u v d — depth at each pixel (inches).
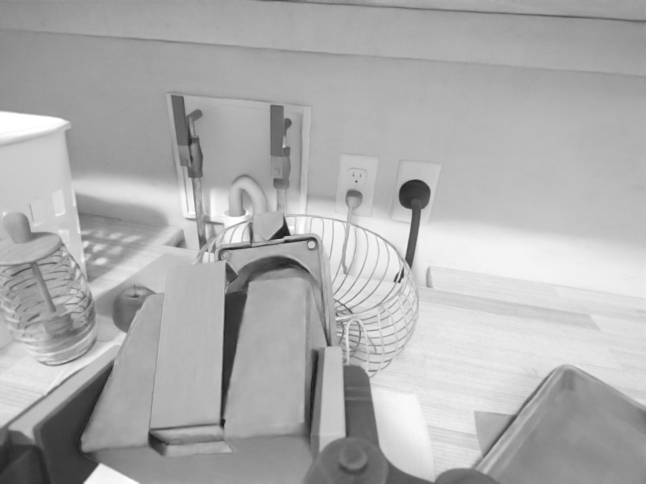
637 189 21.41
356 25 19.53
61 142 17.71
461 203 23.87
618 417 15.47
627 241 22.96
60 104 26.12
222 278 3.45
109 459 3.19
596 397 16.04
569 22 17.72
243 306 3.89
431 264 26.48
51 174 17.49
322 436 2.61
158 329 3.83
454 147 22.28
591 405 16.01
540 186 22.39
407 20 18.97
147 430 3.02
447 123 21.70
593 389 16.11
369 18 19.26
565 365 16.72
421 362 17.82
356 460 2.25
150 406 3.18
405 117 22.00
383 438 14.10
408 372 17.19
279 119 20.78
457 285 24.26
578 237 23.44
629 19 17.24
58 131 17.12
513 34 18.38
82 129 26.76
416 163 23.03
